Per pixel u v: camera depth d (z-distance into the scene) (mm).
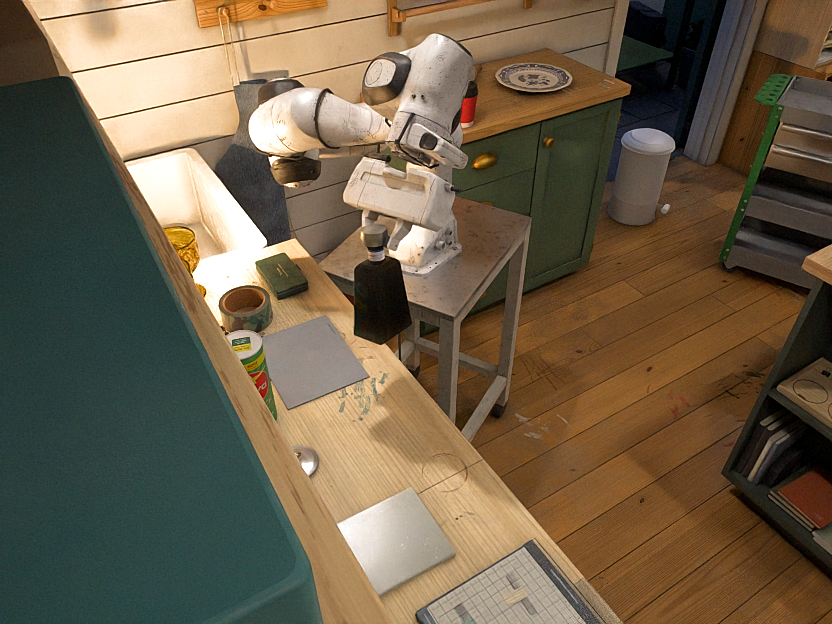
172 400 111
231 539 92
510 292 1937
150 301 132
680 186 3506
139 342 122
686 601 1796
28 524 94
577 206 2578
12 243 148
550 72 2358
